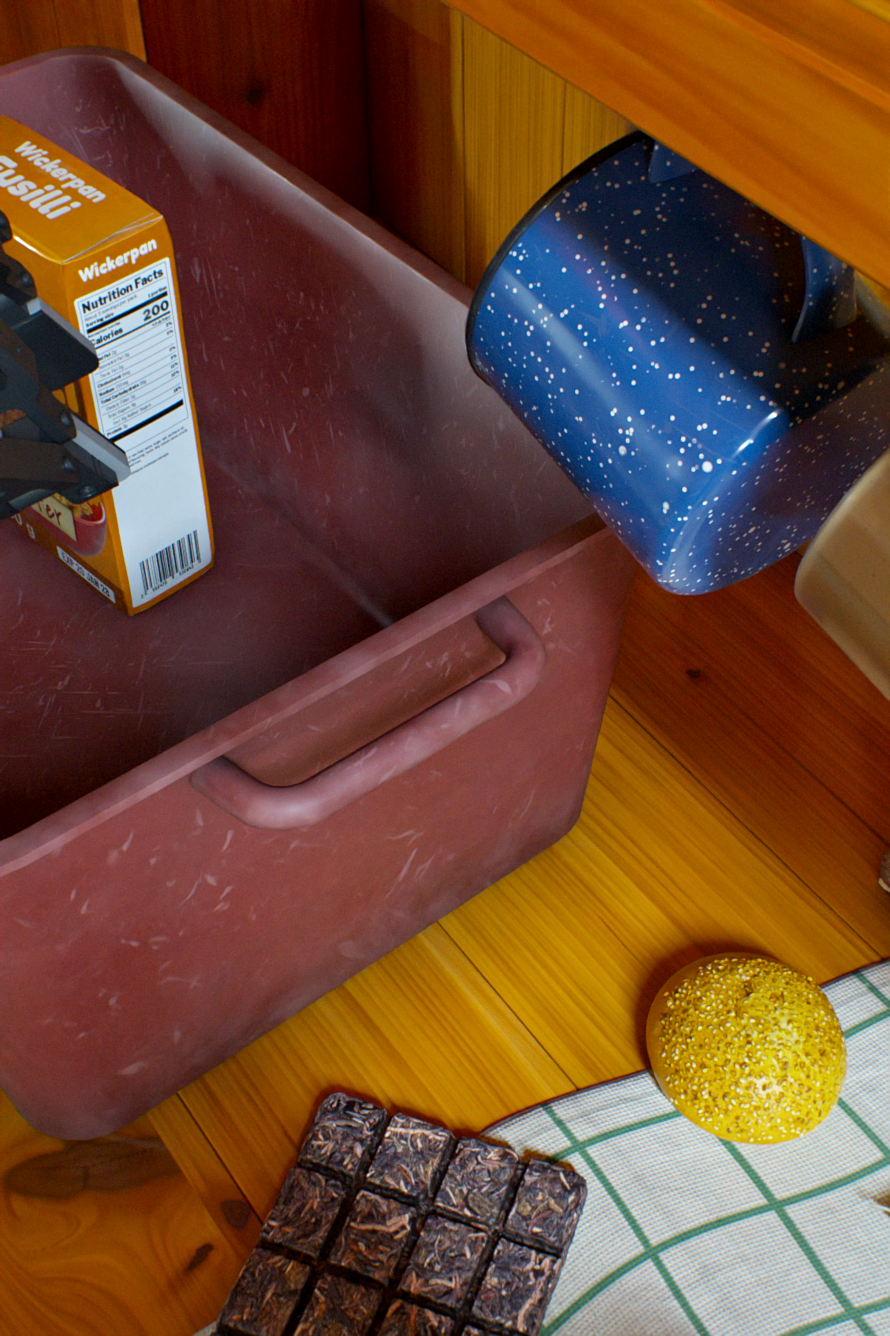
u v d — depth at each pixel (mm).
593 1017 664
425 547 758
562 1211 597
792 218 286
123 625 810
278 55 959
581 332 399
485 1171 608
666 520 394
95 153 835
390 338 712
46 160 732
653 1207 609
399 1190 604
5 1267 597
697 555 409
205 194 786
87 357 552
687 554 405
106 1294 590
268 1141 629
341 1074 648
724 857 717
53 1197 615
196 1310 586
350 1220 597
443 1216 600
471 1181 605
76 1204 613
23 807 734
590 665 638
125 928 546
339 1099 628
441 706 528
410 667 559
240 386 835
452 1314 576
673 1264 595
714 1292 587
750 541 422
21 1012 548
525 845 699
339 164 1027
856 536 343
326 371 764
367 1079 647
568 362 403
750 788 743
